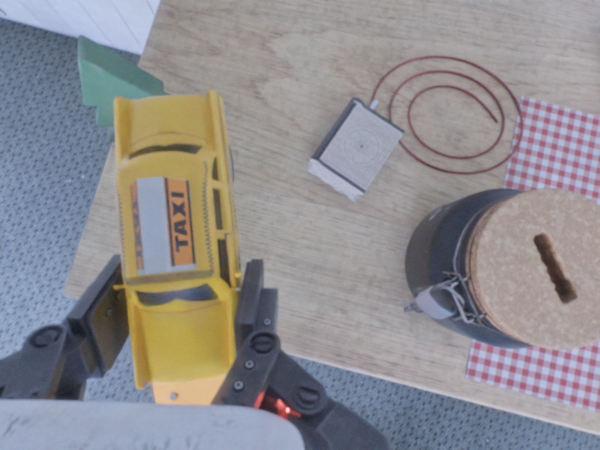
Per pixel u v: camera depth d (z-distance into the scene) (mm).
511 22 370
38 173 1078
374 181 347
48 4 936
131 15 887
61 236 1062
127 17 900
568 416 332
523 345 253
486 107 357
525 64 366
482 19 369
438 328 335
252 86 352
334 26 362
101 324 137
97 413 94
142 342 150
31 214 1065
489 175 352
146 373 150
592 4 376
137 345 147
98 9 899
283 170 344
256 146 346
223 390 108
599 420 332
